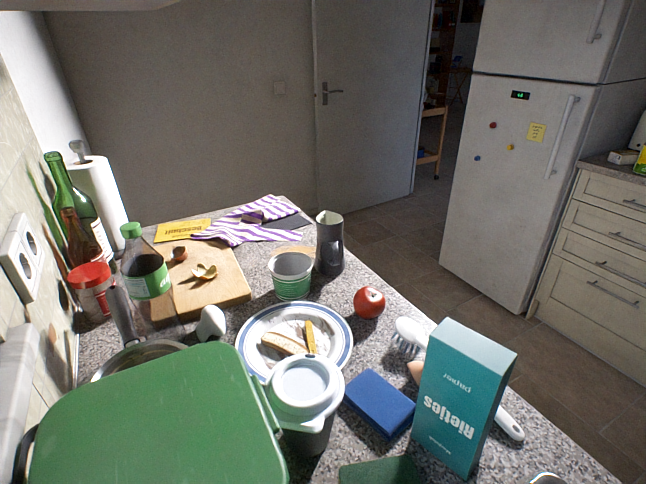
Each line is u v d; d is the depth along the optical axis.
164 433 0.320
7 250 0.462
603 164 1.456
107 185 0.862
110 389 0.360
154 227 1.064
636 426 1.452
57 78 1.618
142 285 0.566
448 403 0.425
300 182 2.953
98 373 0.529
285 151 2.765
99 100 2.058
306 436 0.442
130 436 0.318
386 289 0.793
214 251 0.901
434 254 2.569
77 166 0.821
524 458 0.480
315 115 2.615
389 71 2.742
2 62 0.752
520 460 0.477
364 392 0.550
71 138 1.488
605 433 1.430
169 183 2.450
